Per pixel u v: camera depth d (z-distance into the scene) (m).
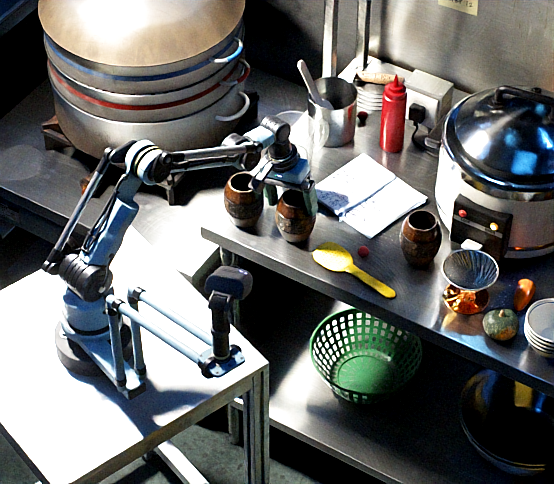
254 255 3.169
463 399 3.475
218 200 3.521
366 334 3.728
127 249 3.129
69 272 2.765
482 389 3.551
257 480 3.169
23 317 2.996
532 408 3.584
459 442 3.540
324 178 3.313
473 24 3.390
